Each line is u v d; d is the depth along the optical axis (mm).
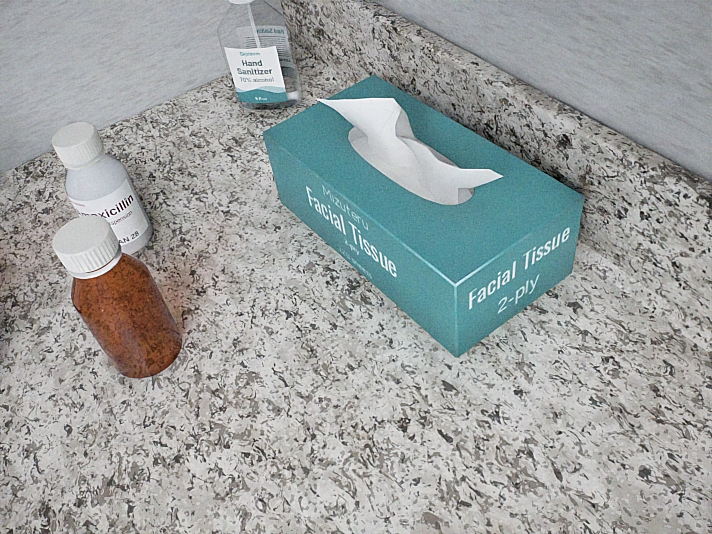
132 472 419
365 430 419
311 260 529
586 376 426
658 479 375
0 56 622
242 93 674
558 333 452
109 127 702
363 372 449
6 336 513
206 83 742
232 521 389
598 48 425
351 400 436
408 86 597
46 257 571
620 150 422
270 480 404
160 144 669
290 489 398
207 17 714
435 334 455
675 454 384
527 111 475
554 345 445
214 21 721
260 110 689
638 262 454
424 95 582
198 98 721
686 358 426
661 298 452
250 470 410
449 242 419
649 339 439
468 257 408
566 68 457
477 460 396
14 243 590
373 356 458
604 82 435
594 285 476
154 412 448
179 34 708
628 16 394
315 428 425
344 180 474
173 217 587
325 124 525
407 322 474
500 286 429
